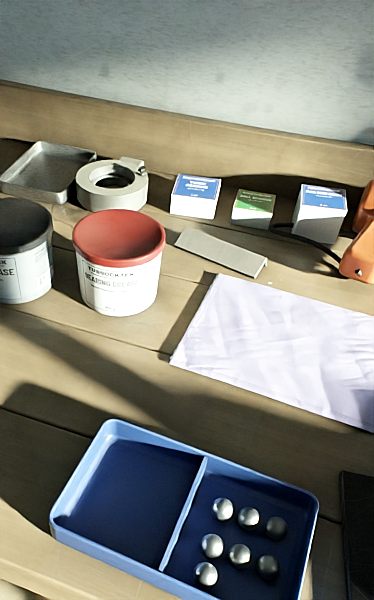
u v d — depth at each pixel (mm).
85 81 849
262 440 519
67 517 454
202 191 784
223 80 775
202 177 813
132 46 789
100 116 855
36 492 474
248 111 791
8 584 1071
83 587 419
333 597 420
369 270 646
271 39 722
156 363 586
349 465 502
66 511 456
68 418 531
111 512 458
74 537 416
